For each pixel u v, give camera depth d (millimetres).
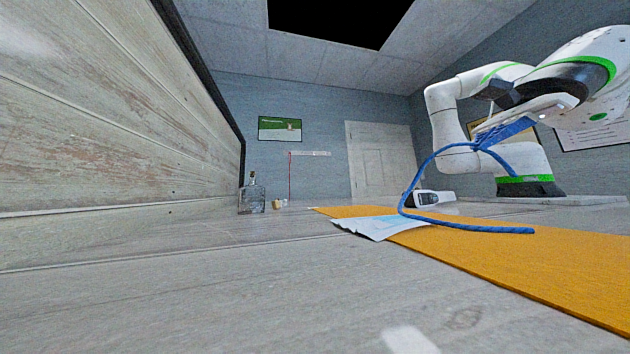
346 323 70
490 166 603
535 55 1290
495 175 624
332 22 1388
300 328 68
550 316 70
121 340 65
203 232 252
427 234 193
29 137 154
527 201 488
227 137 820
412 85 2271
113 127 235
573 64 259
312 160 1913
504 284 91
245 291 96
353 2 1246
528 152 549
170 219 369
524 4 1298
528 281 92
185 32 368
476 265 113
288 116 1973
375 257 137
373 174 2044
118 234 245
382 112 2344
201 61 459
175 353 59
